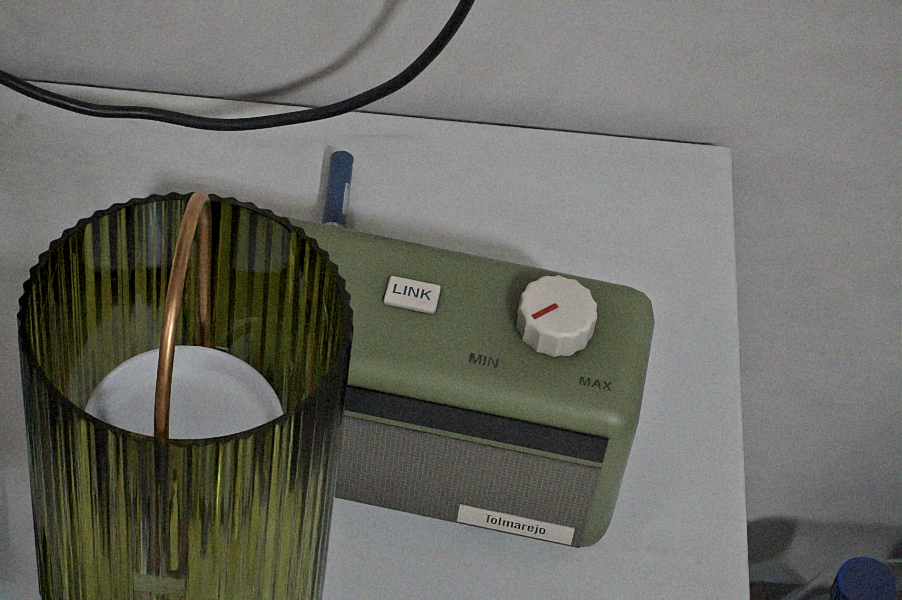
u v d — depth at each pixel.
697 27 1.015
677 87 1.047
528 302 0.850
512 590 0.904
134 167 1.017
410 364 0.845
